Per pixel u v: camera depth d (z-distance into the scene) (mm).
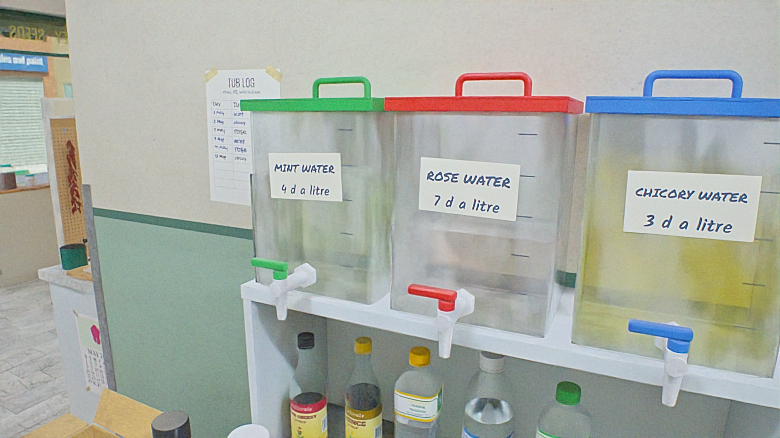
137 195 1268
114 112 1251
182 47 1104
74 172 3376
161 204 1231
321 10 930
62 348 1897
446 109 613
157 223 1250
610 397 809
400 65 880
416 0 845
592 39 735
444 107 614
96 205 1357
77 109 1320
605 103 531
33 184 4350
